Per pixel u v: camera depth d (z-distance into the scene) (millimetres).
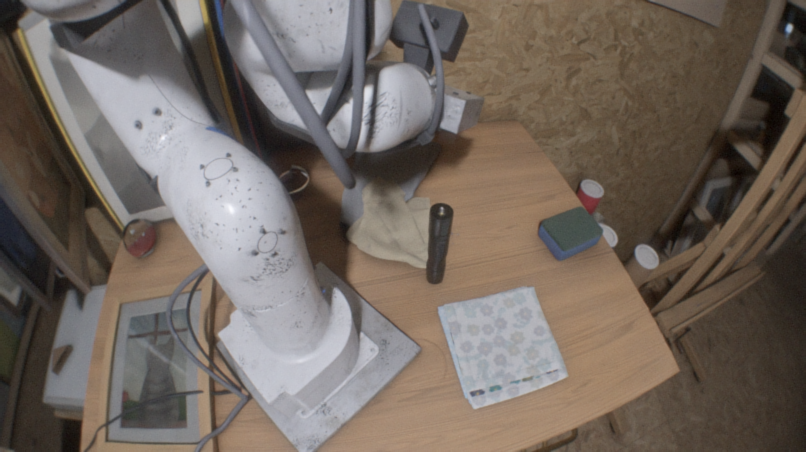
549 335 425
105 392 324
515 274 502
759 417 920
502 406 375
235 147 223
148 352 386
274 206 209
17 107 300
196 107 243
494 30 610
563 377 390
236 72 467
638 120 870
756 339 1199
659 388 1129
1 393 741
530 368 398
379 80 237
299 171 621
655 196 1200
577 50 670
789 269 1489
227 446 325
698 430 968
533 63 682
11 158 262
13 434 716
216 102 424
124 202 485
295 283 259
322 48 182
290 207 229
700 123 933
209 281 463
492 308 455
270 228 207
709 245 625
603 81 747
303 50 183
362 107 193
